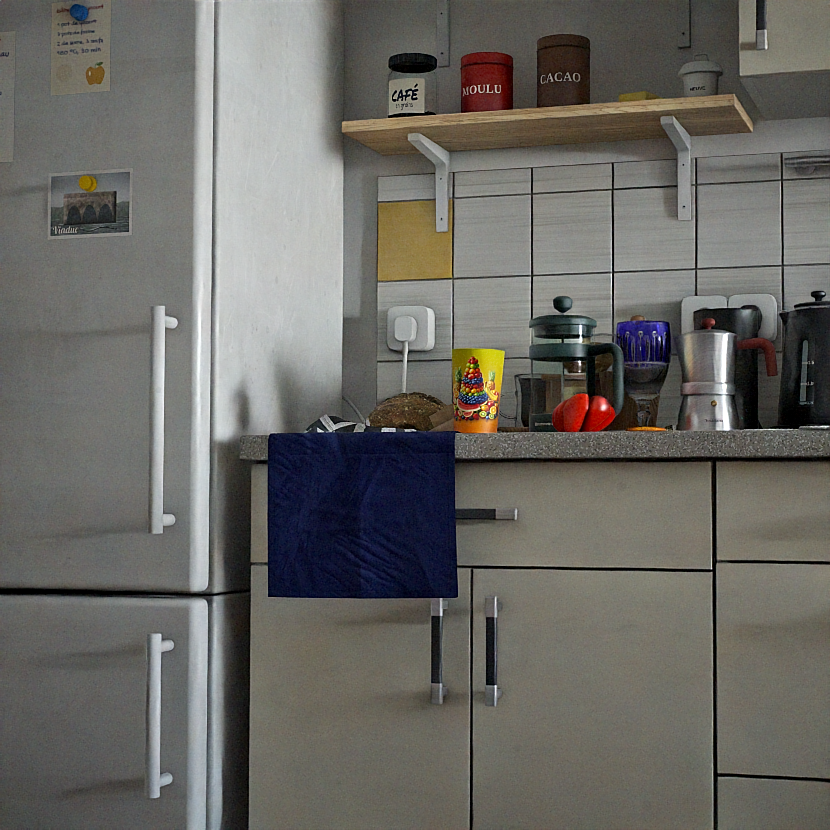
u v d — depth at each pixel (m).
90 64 2.751
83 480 2.719
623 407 2.813
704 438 2.469
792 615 2.456
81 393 2.727
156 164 2.706
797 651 2.451
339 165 3.241
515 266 3.206
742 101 3.098
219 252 2.741
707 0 3.127
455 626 2.610
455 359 2.629
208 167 2.707
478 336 3.222
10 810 2.730
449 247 3.248
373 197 3.310
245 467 2.824
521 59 3.231
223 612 2.738
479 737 2.590
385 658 2.643
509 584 2.587
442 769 2.606
